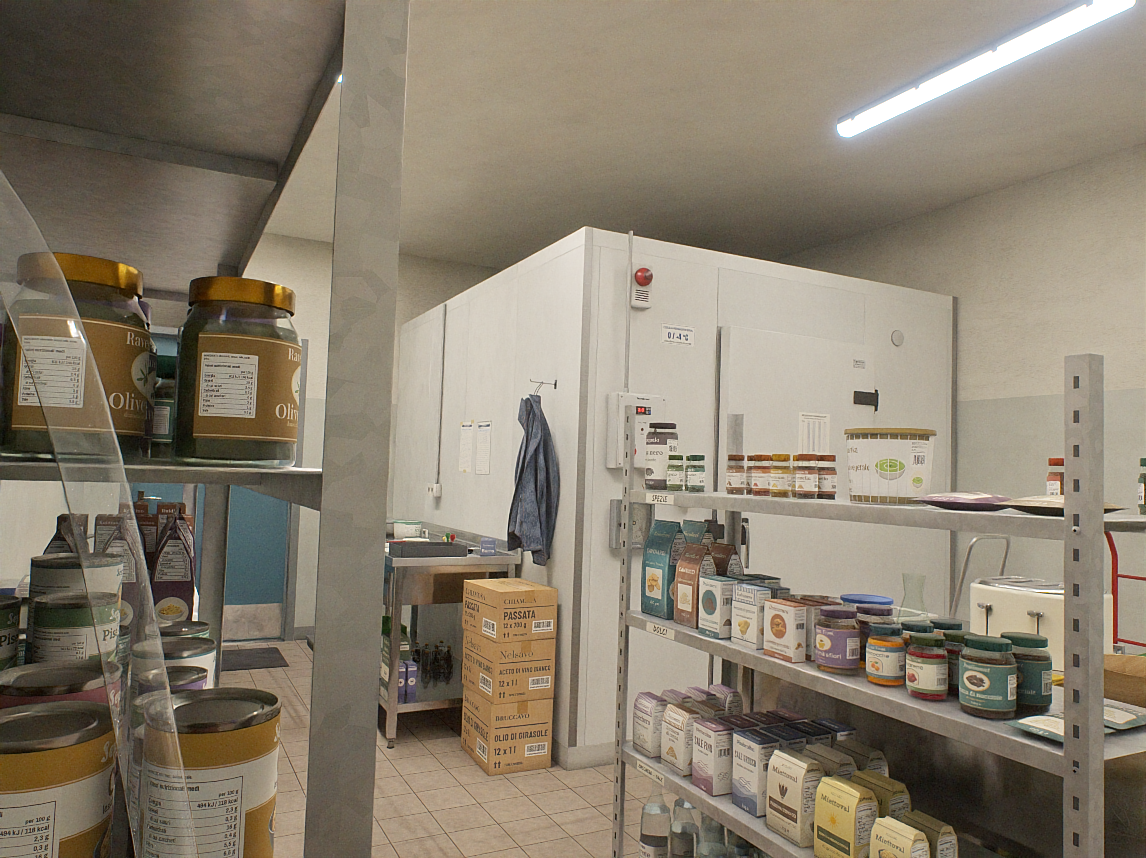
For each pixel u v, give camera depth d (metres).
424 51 3.328
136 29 0.637
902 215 5.167
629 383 3.775
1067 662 1.177
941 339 4.765
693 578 2.069
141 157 0.854
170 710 0.479
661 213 5.284
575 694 3.594
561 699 3.655
